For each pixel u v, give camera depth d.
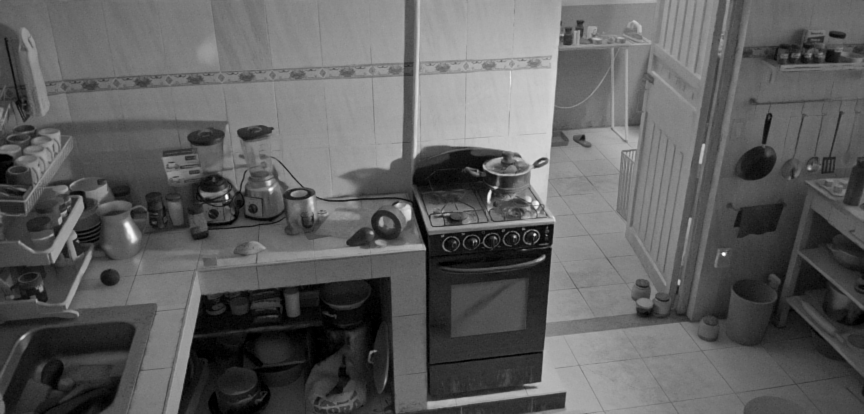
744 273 3.890
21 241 2.452
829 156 3.565
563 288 4.257
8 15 2.639
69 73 2.802
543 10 3.034
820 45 3.221
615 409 3.361
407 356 3.061
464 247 2.915
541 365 3.277
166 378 2.159
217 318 3.221
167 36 2.809
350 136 3.130
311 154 3.135
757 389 3.481
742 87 3.373
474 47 3.052
